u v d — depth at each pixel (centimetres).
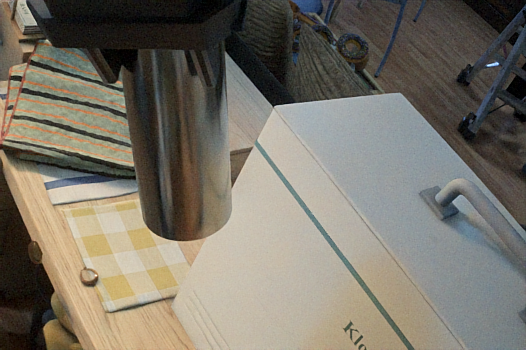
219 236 71.4
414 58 367.3
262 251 66.0
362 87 128.5
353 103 68.1
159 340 77.8
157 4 30.5
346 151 60.8
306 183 59.6
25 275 149.1
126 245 86.3
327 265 59.0
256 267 67.1
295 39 207.3
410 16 417.4
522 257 53.6
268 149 63.0
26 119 93.0
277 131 61.6
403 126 69.1
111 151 96.0
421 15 428.8
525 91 377.1
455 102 347.9
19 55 102.0
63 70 102.2
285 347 65.4
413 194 60.3
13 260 141.8
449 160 68.1
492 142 332.3
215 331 74.5
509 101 308.5
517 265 59.3
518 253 53.8
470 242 58.6
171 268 86.7
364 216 54.8
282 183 62.1
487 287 54.7
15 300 153.8
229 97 109.2
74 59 104.0
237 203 68.0
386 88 322.8
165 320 80.4
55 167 91.0
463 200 63.5
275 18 140.3
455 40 422.6
